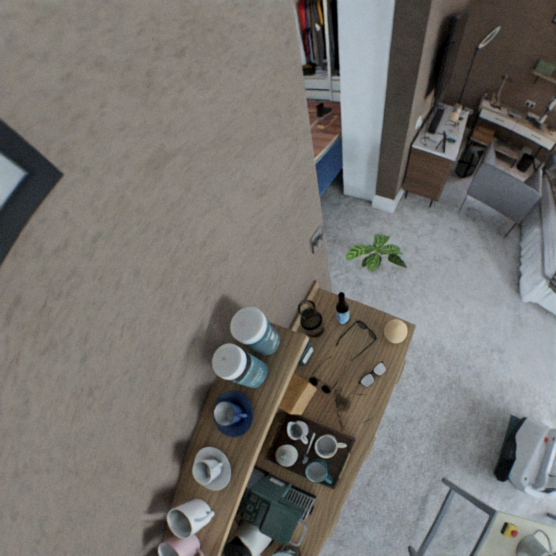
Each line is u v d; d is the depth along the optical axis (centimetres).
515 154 217.6
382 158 155.7
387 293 198.6
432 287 198.4
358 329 99.5
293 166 45.3
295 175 48.2
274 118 30.3
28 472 14.7
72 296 16.9
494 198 170.6
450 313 193.4
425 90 108.3
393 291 198.8
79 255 15.8
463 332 190.0
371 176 186.1
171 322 35.9
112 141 12.4
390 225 212.8
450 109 167.4
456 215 214.4
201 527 45.8
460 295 196.2
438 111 156.3
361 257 206.3
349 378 96.1
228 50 14.7
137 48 8.1
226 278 45.7
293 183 49.5
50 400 17.1
